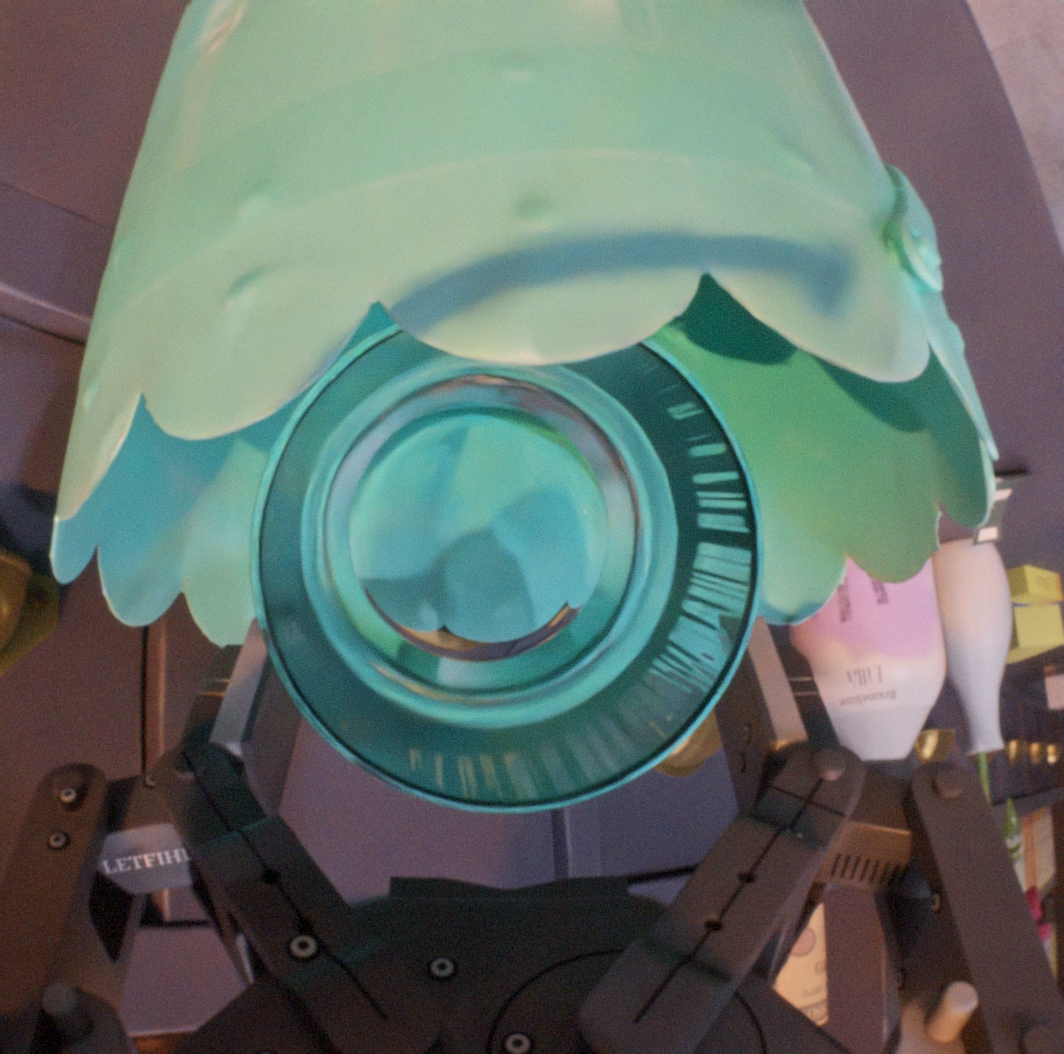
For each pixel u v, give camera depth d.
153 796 0.138
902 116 0.241
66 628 0.245
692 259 0.116
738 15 0.147
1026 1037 0.091
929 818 0.127
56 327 0.260
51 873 0.117
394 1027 0.093
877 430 0.227
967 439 0.178
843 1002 0.669
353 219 0.124
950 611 0.637
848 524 0.240
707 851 0.496
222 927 0.128
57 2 0.183
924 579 0.482
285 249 0.127
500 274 0.115
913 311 0.132
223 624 0.251
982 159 0.257
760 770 0.148
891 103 0.237
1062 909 1.770
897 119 0.243
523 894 0.121
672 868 0.464
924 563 0.213
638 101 0.127
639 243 0.116
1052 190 1.440
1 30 0.187
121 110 0.224
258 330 0.123
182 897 0.245
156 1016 0.222
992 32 1.098
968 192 0.274
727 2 0.148
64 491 0.150
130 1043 0.107
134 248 0.153
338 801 0.309
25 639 0.232
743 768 0.159
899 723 0.468
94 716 0.245
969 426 0.174
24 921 0.109
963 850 0.121
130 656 0.260
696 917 0.109
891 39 0.212
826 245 0.124
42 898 0.113
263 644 0.166
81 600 0.251
